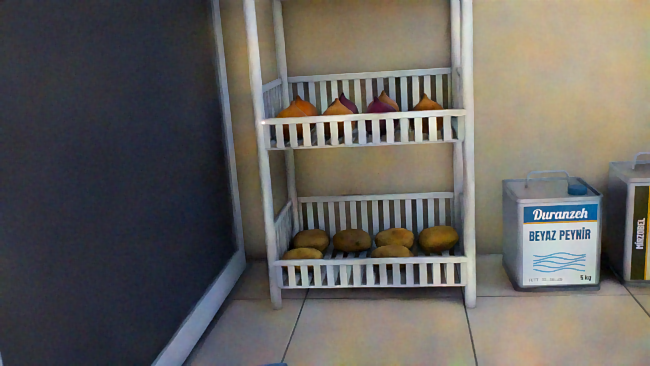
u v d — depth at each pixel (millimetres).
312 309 1305
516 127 1458
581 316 1195
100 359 831
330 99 1494
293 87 1498
